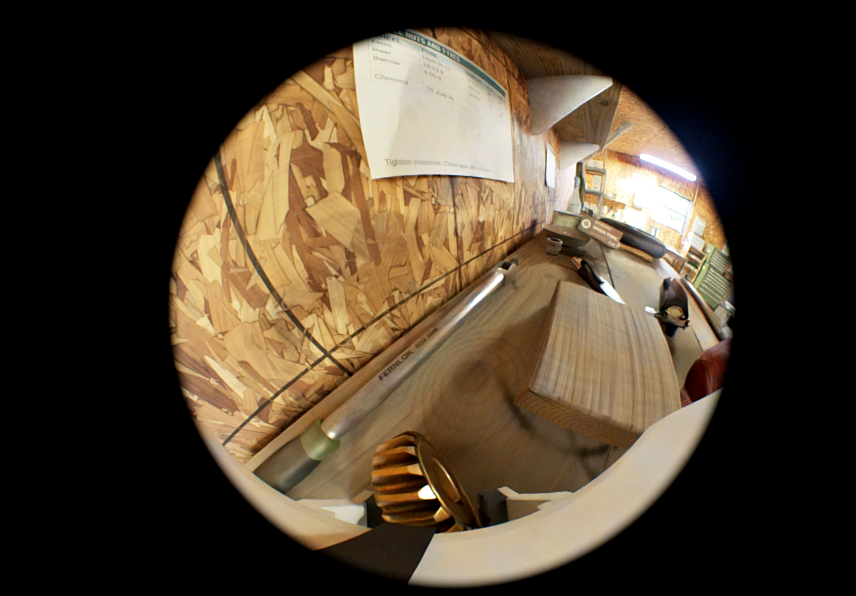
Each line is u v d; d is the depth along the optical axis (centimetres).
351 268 11.2
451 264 20.9
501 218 26.1
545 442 7.1
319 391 11.9
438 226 16.4
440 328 13.6
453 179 14.6
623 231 35.0
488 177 18.0
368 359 16.2
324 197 7.1
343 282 11.1
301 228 6.9
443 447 7.9
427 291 19.6
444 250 18.8
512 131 16.9
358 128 5.7
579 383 6.6
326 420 7.3
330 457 6.5
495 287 18.8
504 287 21.2
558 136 37.0
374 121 5.8
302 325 9.3
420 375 12.5
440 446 8.0
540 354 8.8
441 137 10.2
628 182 140.3
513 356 13.0
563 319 10.5
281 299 7.4
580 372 7.1
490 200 21.4
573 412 5.8
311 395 11.1
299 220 6.6
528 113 16.9
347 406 8.3
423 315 20.8
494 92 9.3
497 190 21.6
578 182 52.3
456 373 12.4
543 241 37.1
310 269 8.6
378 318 15.4
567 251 31.3
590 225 30.2
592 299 11.8
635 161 97.5
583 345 8.4
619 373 6.1
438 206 15.1
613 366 6.6
